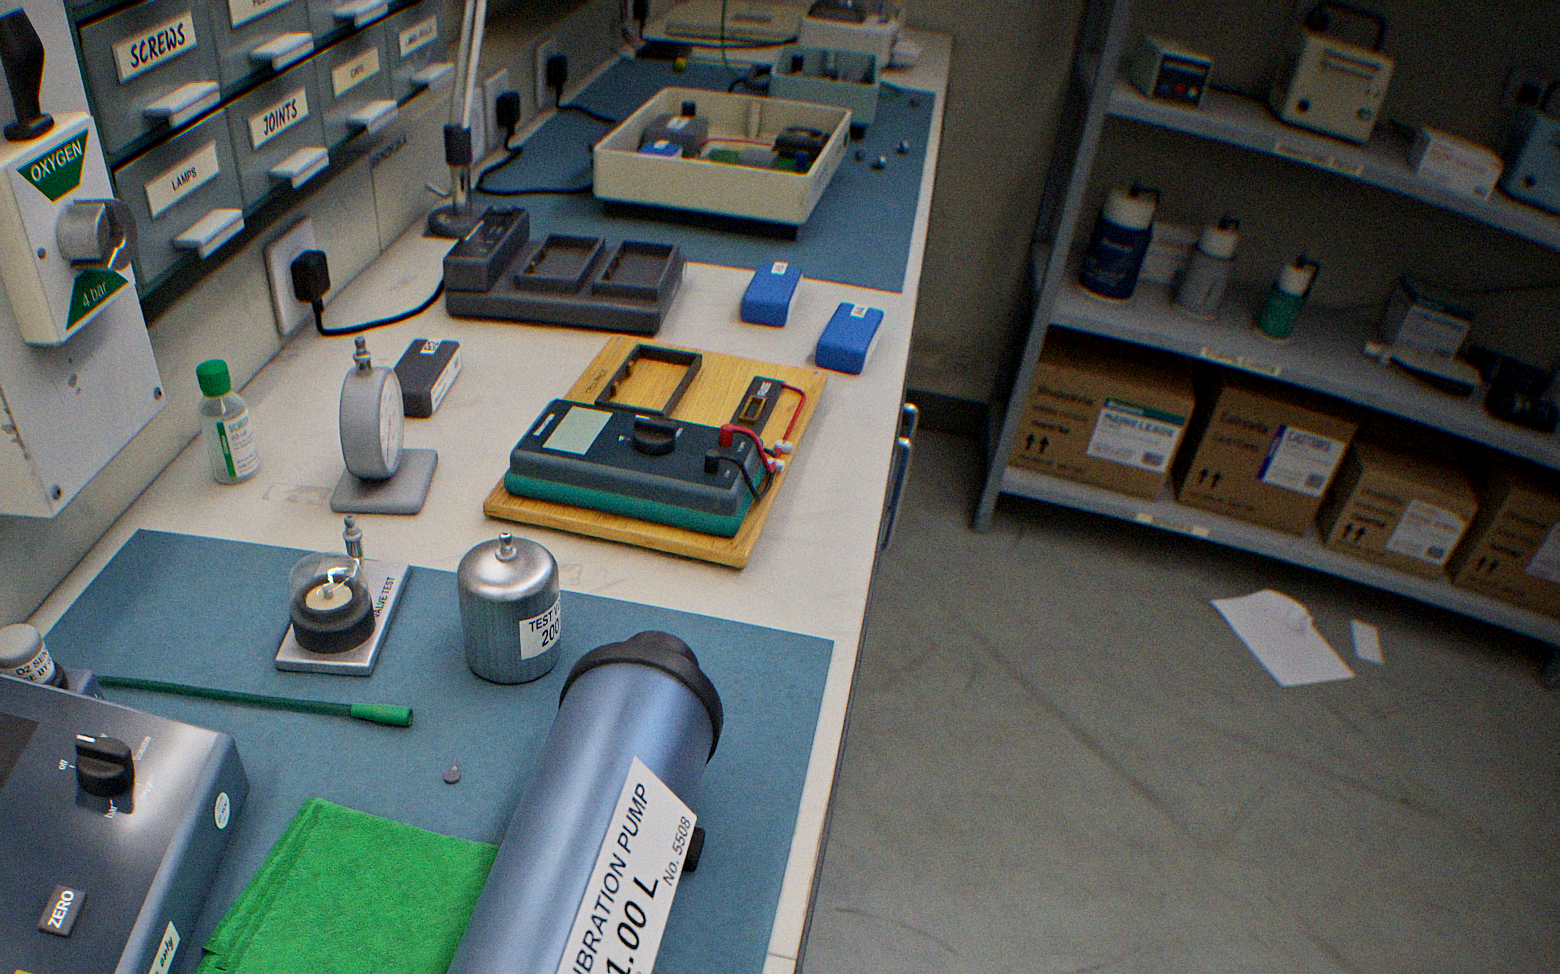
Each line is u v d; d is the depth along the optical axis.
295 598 0.682
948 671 2.015
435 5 0.875
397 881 0.578
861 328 0.913
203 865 0.565
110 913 0.509
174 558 0.762
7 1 0.429
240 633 0.710
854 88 1.255
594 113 1.356
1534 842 1.782
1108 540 2.274
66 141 0.480
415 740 0.649
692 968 0.555
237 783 0.598
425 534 0.772
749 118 1.204
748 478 0.723
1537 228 1.378
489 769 0.634
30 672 0.581
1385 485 1.901
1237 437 1.966
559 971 0.436
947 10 1.763
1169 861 1.751
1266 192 1.827
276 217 0.881
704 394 0.855
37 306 0.511
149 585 0.744
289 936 0.558
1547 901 1.702
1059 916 1.688
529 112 1.346
